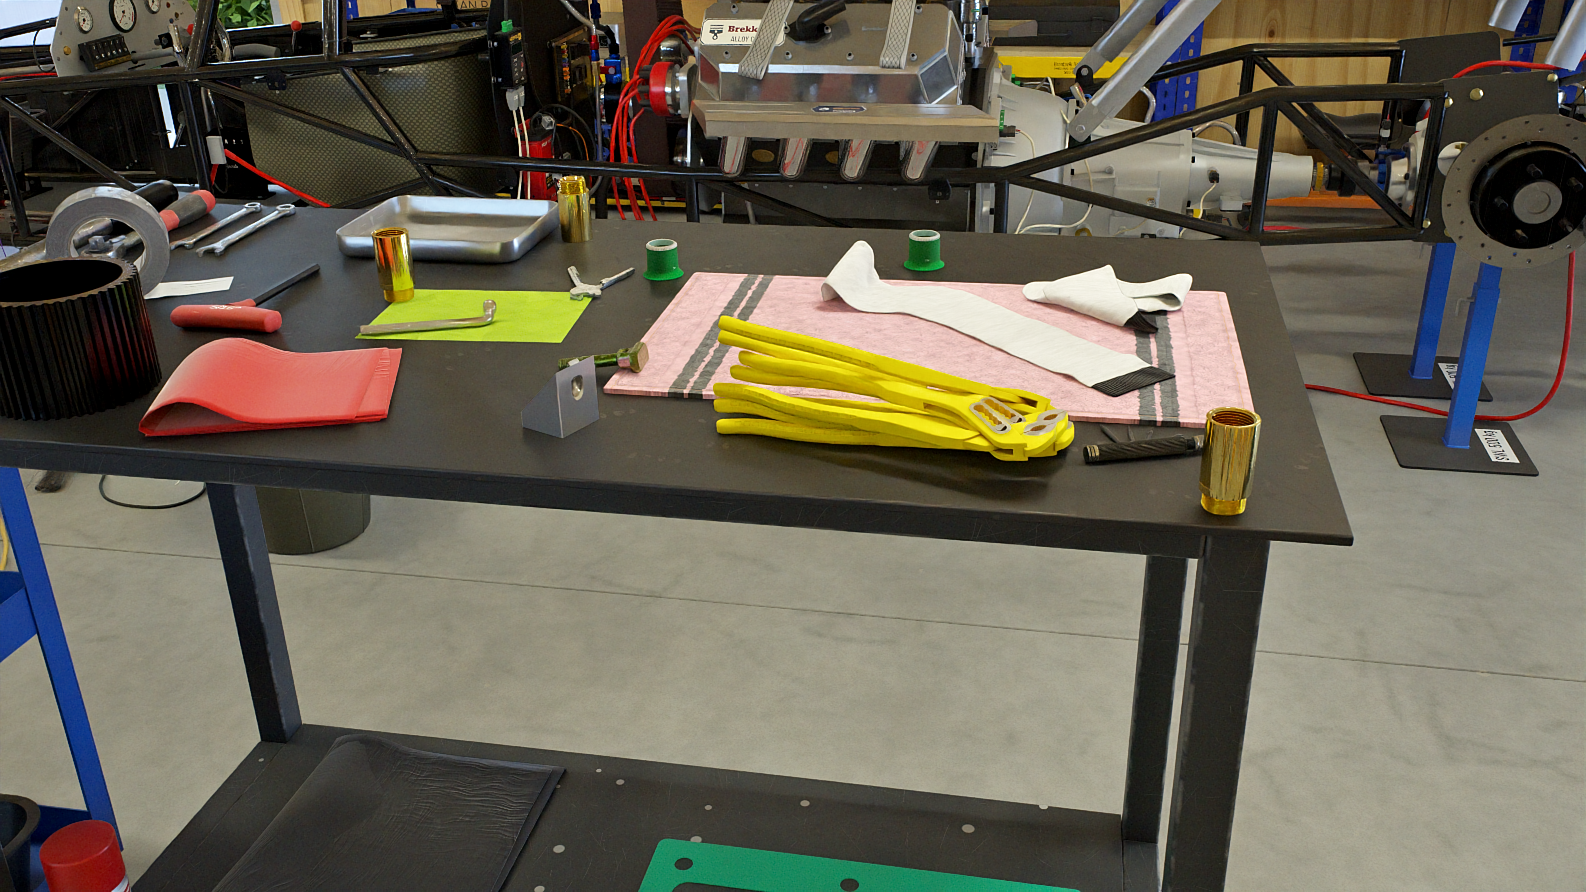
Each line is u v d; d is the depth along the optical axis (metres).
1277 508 0.890
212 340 1.205
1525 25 4.489
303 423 1.037
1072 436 0.969
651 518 2.805
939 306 1.221
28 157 3.806
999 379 1.078
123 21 3.417
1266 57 3.167
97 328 1.055
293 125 3.181
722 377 1.094
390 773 1.735
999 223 2.876
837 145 2.956
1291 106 2.745
